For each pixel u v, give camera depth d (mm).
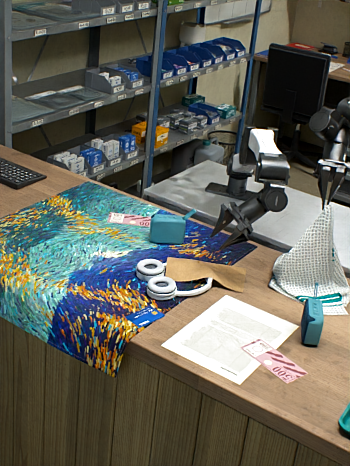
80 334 1744
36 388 1962
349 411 1517
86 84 3388
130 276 1941
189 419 1659
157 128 3812
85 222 2198
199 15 4419
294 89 4852
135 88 3447
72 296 1822
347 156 3200
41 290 1835
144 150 3720
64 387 1889
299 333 1777
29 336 1906
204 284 1939
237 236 1847
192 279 1934
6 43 2658
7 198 2300
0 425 2123
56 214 2229
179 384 1642
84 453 1931
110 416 1819
